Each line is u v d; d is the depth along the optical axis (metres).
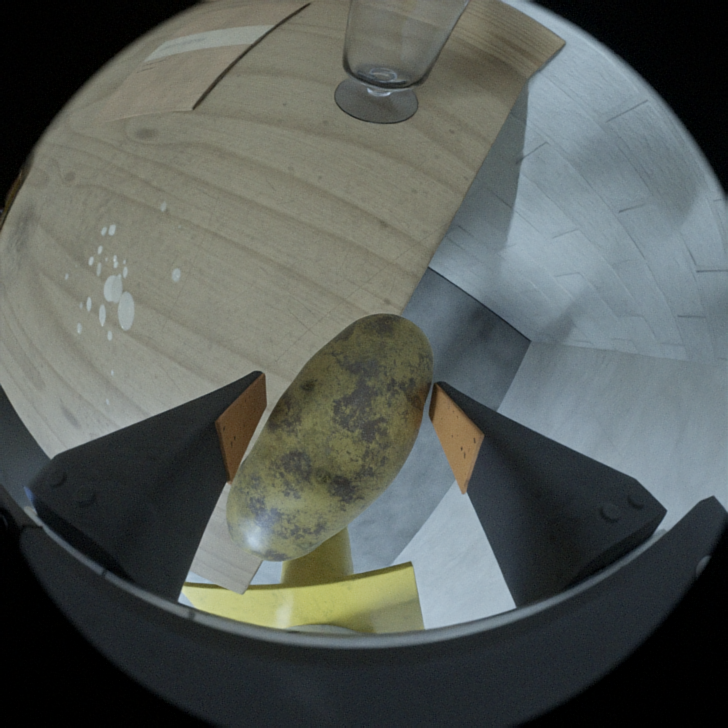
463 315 1.106
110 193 0.137
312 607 0.280
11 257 0.108
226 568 0.186
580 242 0.422
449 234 0.732
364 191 0.168
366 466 0.079
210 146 0.148
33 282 0.127
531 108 0.223
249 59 0.135
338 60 0.147
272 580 1.143
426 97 0.163
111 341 0.154
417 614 0.306
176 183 0.148
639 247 0.306
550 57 0.115
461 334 1.113
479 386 1.150
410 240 0.176
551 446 0.053
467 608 0.668
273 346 0.173
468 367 1.133
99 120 0.109
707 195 0.095
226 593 0.263
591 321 0.654
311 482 0.073
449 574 0.856
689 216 0.154
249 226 0.161
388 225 0.173
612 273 0.423
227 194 0.156
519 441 0.056
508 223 0.529
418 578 0.982
